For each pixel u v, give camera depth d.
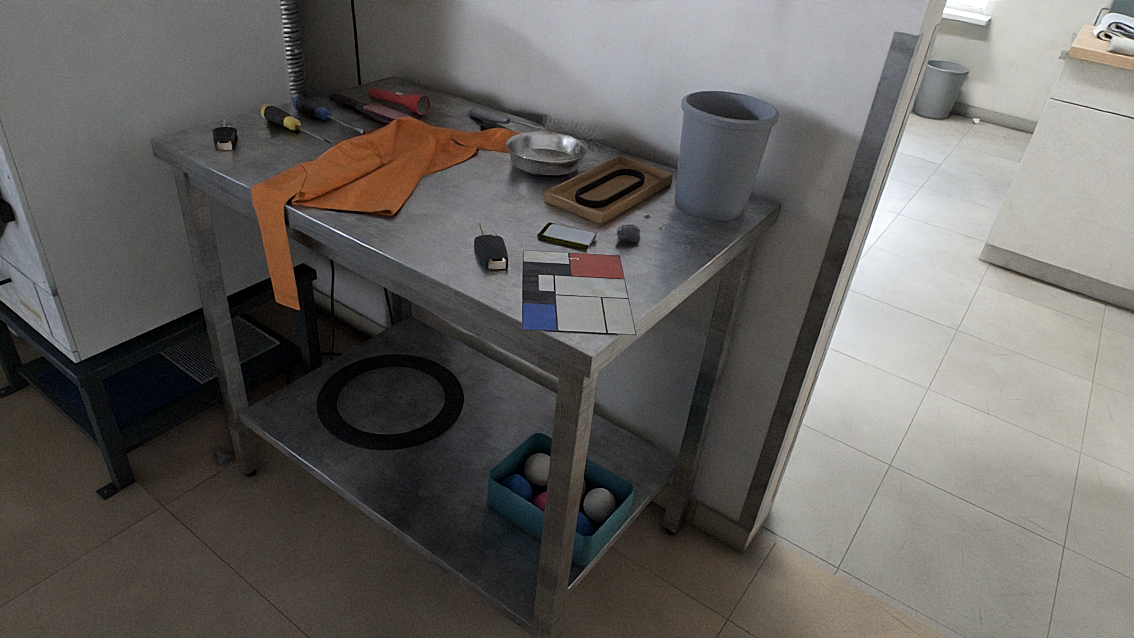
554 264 1.096
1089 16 4.365
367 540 1.730
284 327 2.397
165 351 2.129
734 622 1.623
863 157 1.242
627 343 0.993
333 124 1.502
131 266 1.592
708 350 1.505
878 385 2.384
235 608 1.556
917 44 1.133
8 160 1.319
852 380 2.396
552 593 1.229
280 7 1.640
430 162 1.371
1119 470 2.129
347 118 1.536
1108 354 2.645
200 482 1.833
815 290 1.395
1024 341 2.673
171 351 2.131
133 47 1.420
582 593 1.656
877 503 1.952
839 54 1.199
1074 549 1.866
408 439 1.694
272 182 1.248
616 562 1.733
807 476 2.016
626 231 1.165
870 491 1.987
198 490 1.812
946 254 3.212
